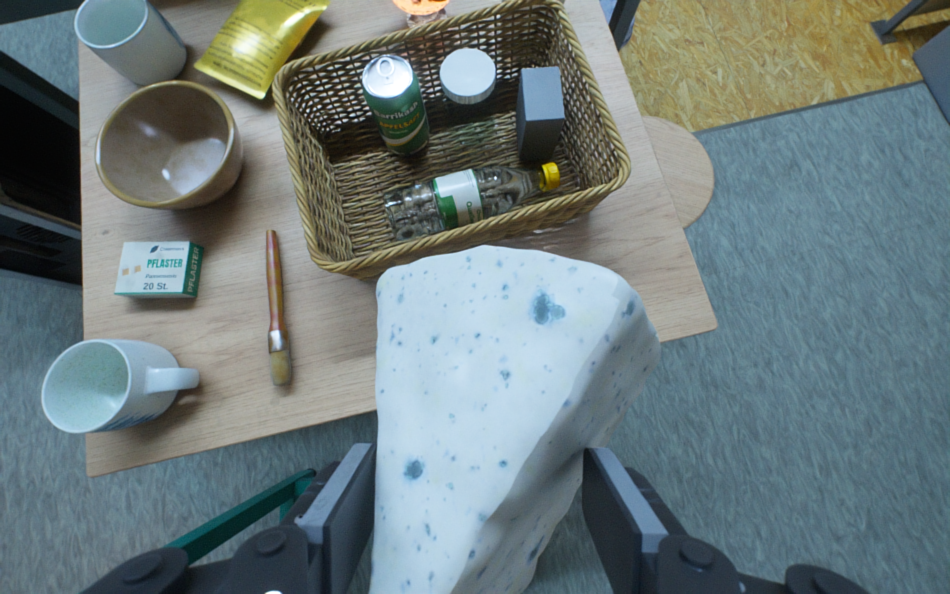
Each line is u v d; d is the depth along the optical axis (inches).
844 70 53.88
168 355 18.16
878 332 46.47
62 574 43.61
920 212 49.37
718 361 46.31
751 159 51.54
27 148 46.90
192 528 44.20
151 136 20.11
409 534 3.52
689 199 31.97
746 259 48.77
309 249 15.32
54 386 16.16
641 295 18.88
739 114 52.95
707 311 18.63
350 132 20.91
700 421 44.99
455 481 3.51
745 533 42.48
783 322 47.04
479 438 3.55
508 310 3.95
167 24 20.74
